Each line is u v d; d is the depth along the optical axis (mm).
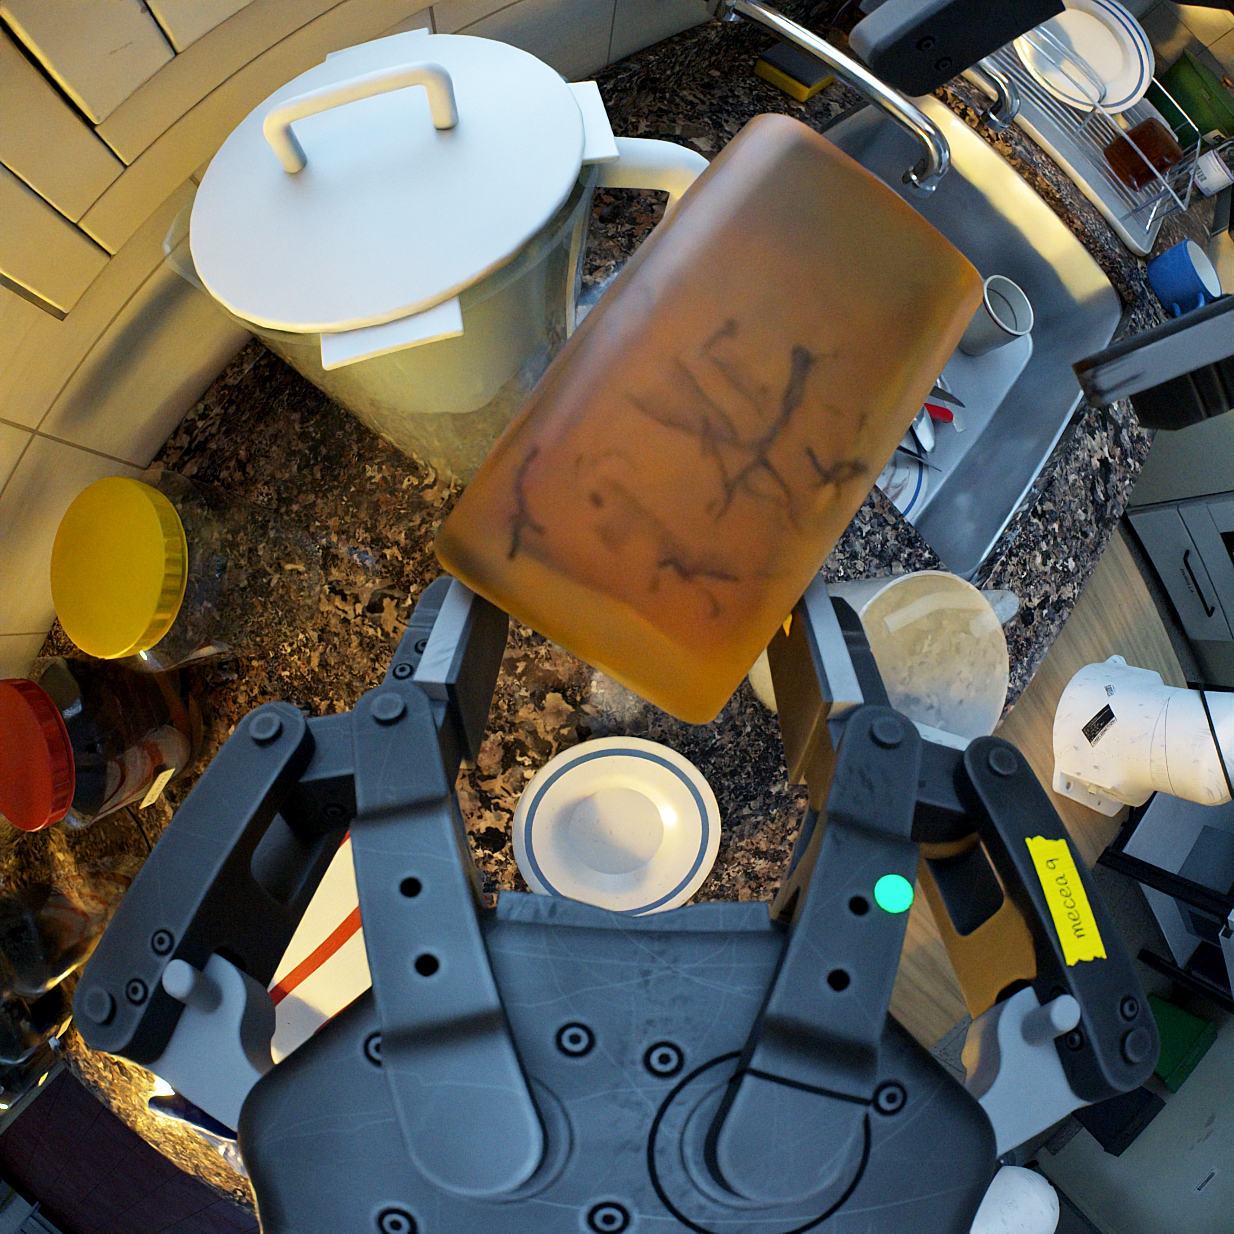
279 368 341
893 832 68
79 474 250
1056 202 456
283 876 78
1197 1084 1057
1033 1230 170
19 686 201
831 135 447
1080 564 439
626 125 395
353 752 75
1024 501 453
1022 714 556
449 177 136
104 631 204
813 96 412
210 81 133
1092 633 566
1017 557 430
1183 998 1487
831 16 407
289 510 376
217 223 130
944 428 640
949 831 79
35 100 68
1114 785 477
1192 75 334
